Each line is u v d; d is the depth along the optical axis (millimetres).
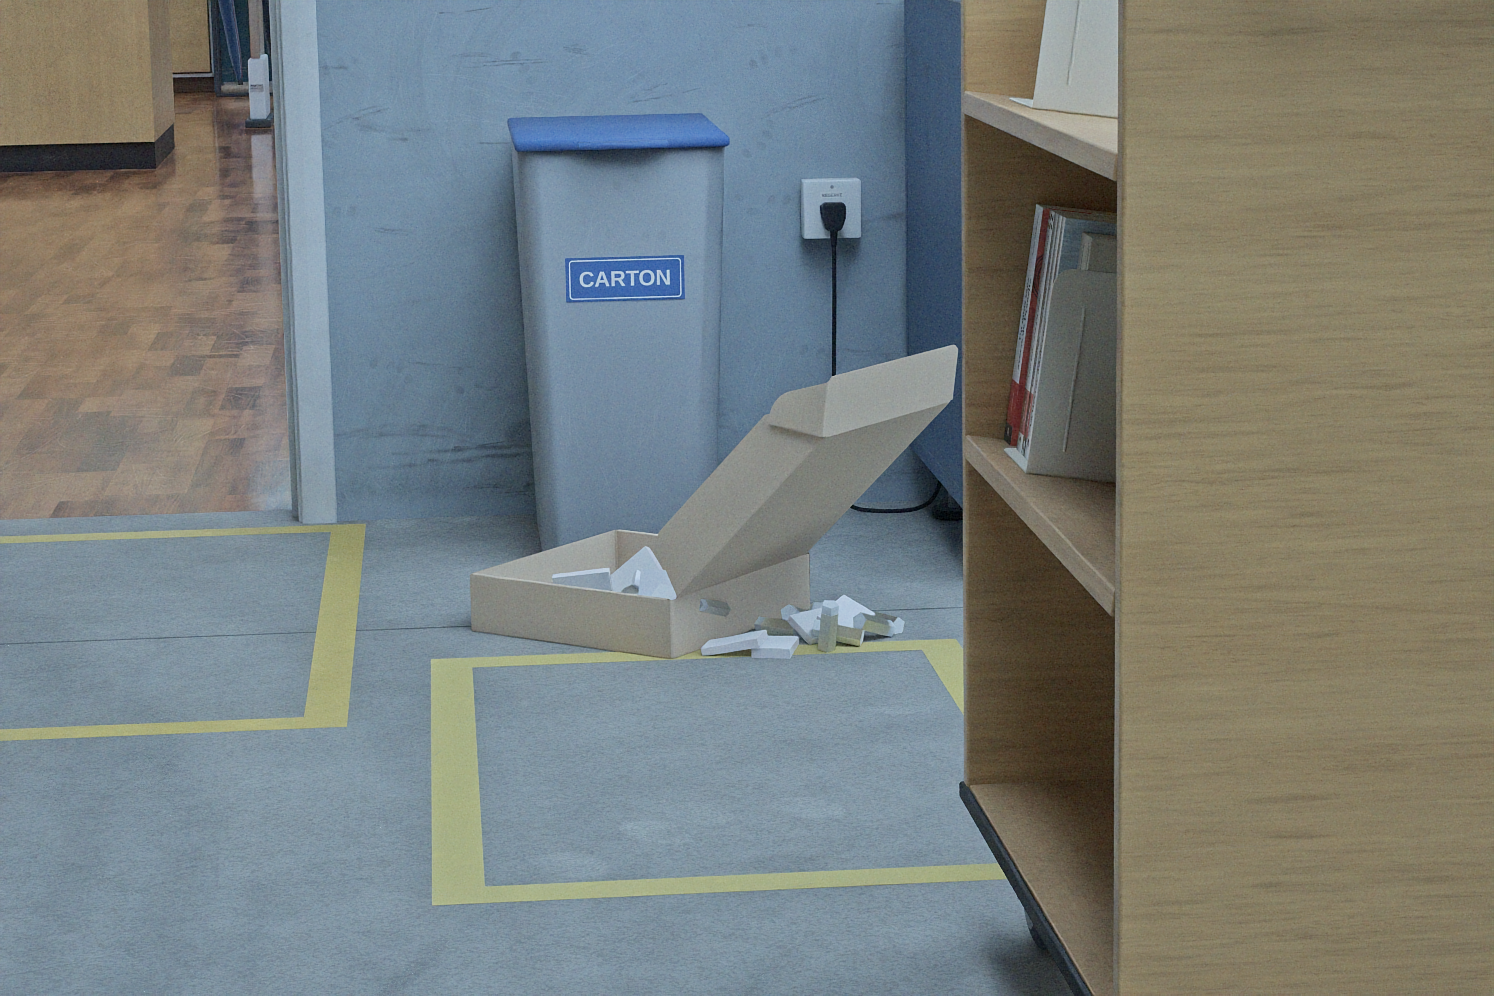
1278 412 2167
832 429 3804
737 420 4871
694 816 3303
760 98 4783
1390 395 2172
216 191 9927
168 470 5277
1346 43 2124
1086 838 2702
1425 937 2248
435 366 4812
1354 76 2129
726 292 4833
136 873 3146
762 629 4078
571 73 4750
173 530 4791
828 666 3912
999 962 2849
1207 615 2189
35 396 6055
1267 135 2130
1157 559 2178
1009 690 2854
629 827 3269
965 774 2872
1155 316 2146
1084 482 2631
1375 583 2196
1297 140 2133
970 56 2745
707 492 3900
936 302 4496
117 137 10688
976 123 2756
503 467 4851
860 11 4773
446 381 4818
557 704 3755
